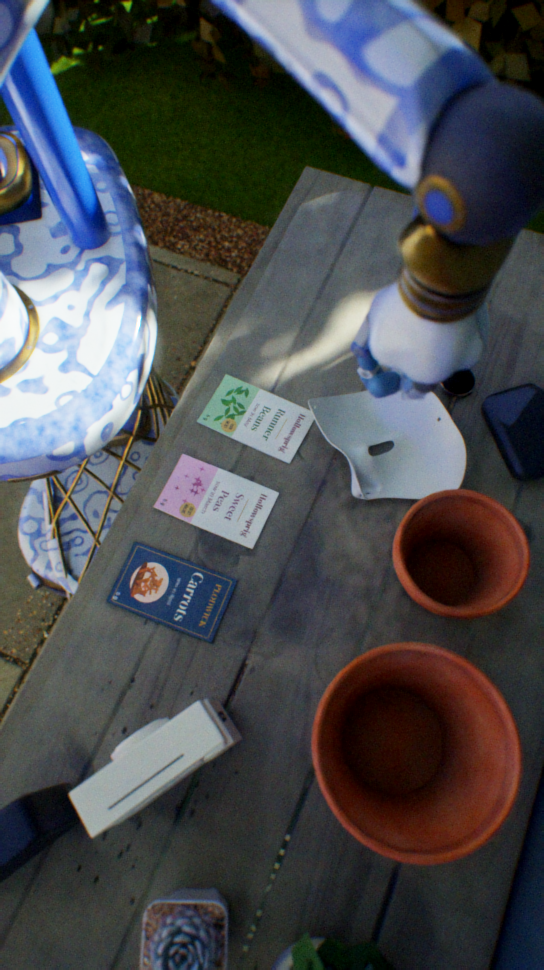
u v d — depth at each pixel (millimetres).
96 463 1415
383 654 540
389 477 716
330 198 867
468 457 726
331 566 687
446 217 318
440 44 296
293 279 821
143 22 2023
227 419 751
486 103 292
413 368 445
